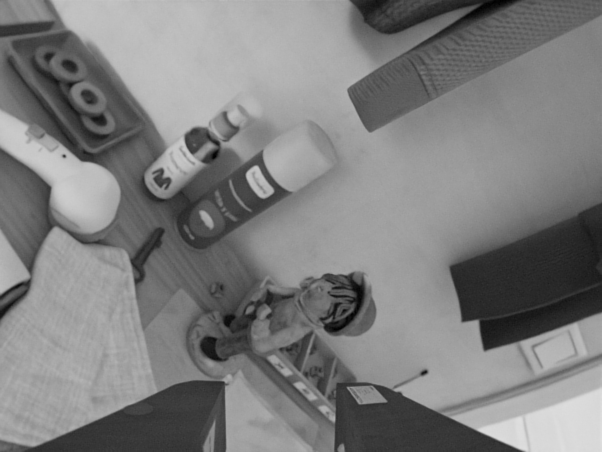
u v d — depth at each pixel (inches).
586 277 11.82
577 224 13.09
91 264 11.51
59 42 14.88
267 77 15.32
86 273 11.31
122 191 15.13
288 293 13.64
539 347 17.39
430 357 20.03
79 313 10.83
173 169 15.03
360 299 11.57
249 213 15.34
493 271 14.52
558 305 14.28
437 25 12.71
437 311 18.49
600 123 12.46
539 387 18.52
